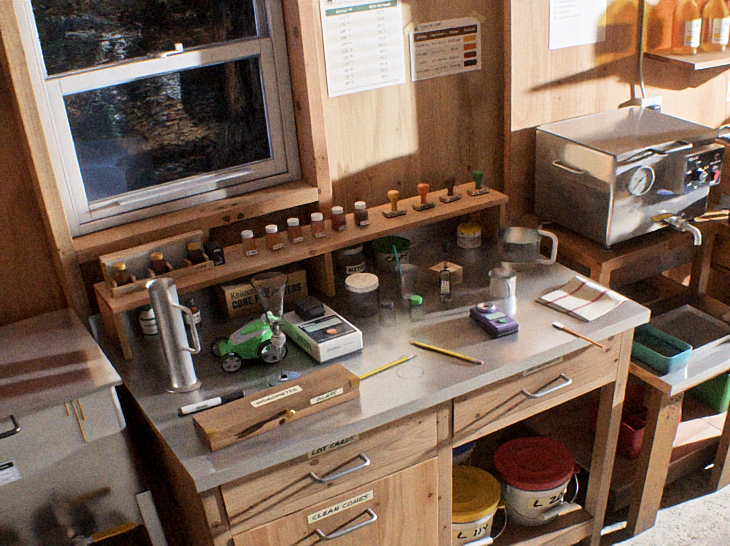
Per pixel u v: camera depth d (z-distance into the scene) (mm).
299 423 1644
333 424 1634
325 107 2077
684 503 2547
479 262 2188
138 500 1785
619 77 2352
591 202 2145
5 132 1737
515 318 1930
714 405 2700
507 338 1858
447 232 2337
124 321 1996
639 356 2170
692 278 2429
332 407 1683
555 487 2225
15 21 1555
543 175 2270
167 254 1895
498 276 2044
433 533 1986
